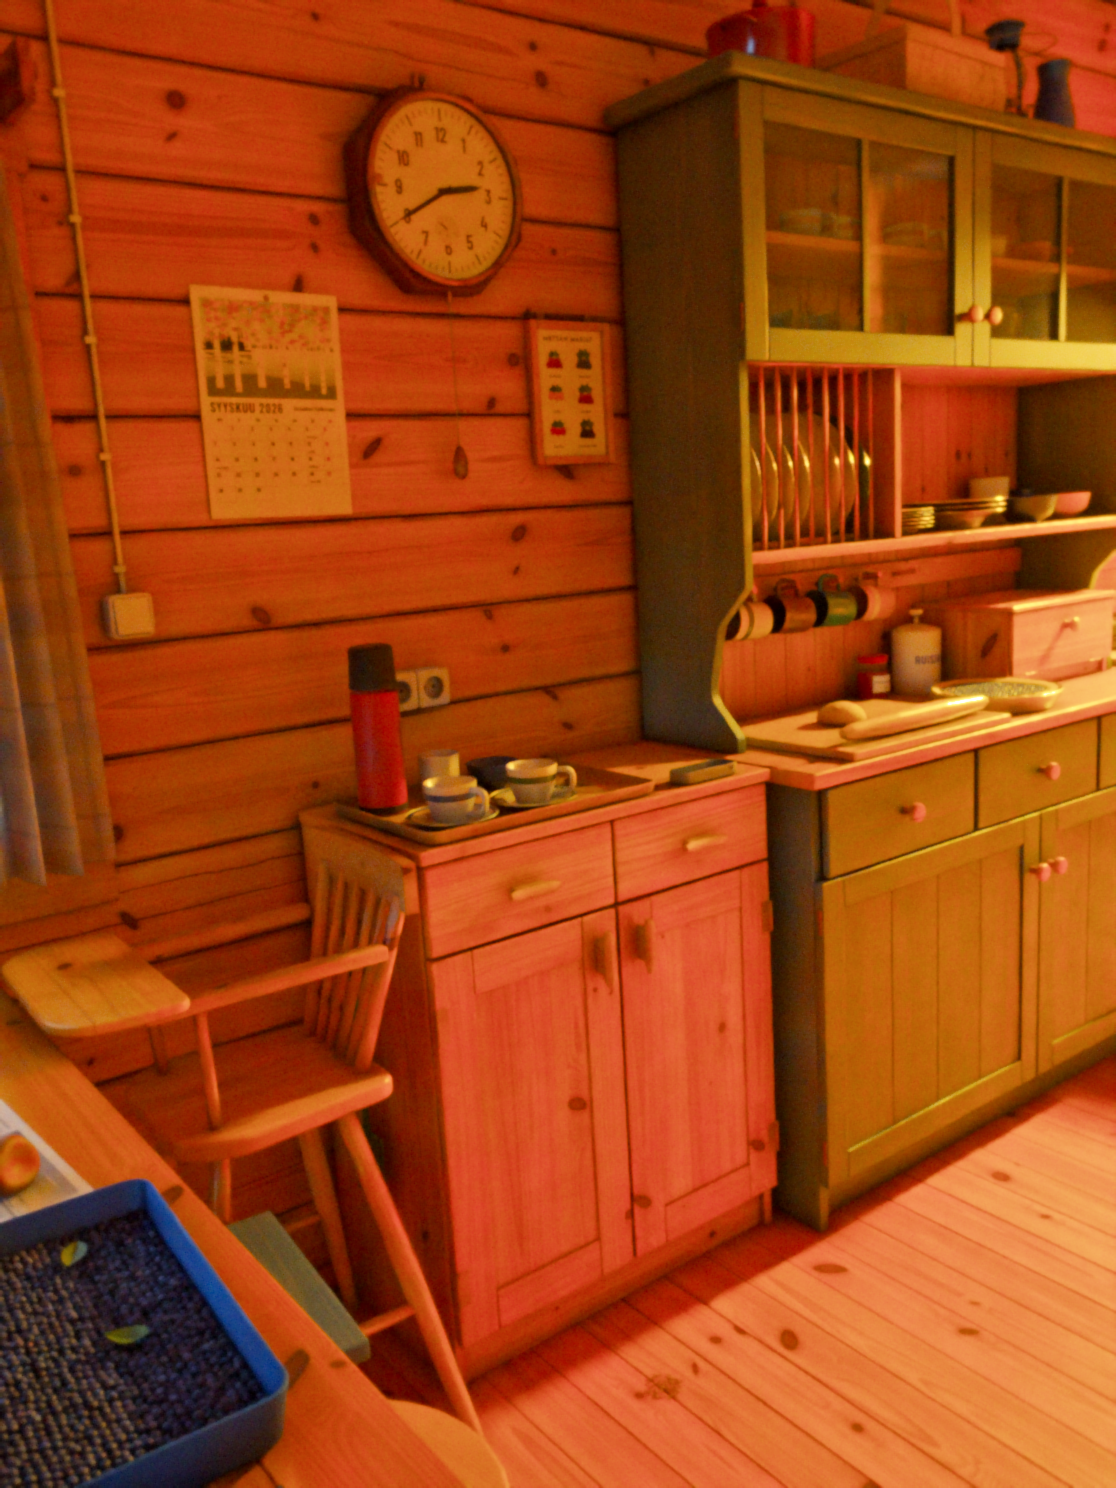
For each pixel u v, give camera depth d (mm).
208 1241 1050
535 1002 1888
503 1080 1869
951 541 2518
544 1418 1845
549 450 2254
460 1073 1813
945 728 2292
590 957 1937
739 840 2108
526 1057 1890
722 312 2116
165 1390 842
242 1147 1583
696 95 2085
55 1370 869
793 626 2537
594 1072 1971
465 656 2208
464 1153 1834
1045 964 2573
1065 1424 1775
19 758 1643
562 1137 1953
